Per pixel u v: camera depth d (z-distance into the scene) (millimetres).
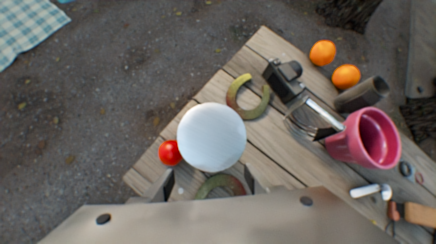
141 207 71
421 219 338
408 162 441
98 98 1153
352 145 309
